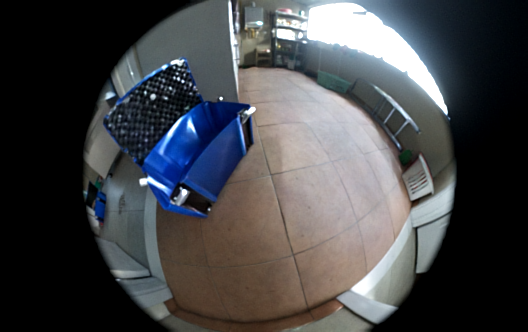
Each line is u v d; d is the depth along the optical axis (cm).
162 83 18.1
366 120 82.6
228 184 43.7
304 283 24.5
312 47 130.8
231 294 21.1
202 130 50.4
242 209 38.8
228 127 31.1
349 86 116.6
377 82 61.4
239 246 32.0
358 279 20.4
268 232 35.0
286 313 16.4
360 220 35.4
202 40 17.5
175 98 27.7
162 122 26.7
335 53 94.2
